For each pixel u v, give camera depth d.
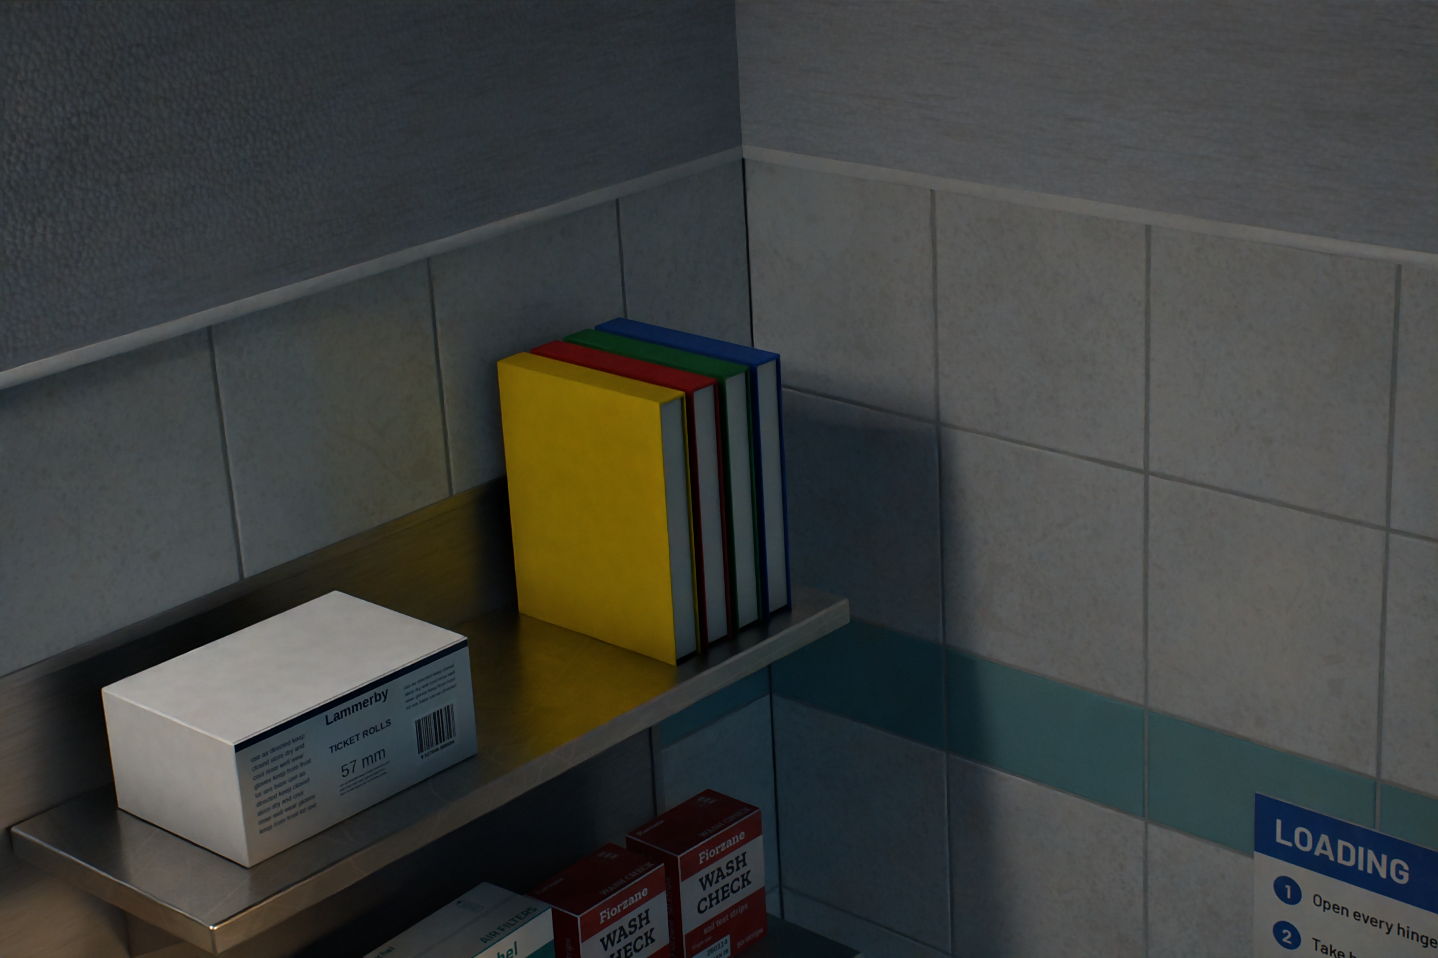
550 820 2.155
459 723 1.793
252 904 1.635
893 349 2.116
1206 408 1.925
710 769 2.300
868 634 2.234
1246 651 1.967
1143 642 2.032
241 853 1.677
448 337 1.958
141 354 1.754
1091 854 2.135
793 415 2.217
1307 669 1.934
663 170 2.095
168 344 1.768
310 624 1.815
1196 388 1.925
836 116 2.084
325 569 1.914
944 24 1.983
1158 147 1.885
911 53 2.013
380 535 1.944
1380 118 1.760
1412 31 1.727
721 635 1.969
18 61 1.642
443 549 1.999
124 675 1.798
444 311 1.950
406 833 1.720
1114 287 1.948
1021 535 2.083
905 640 2.206
